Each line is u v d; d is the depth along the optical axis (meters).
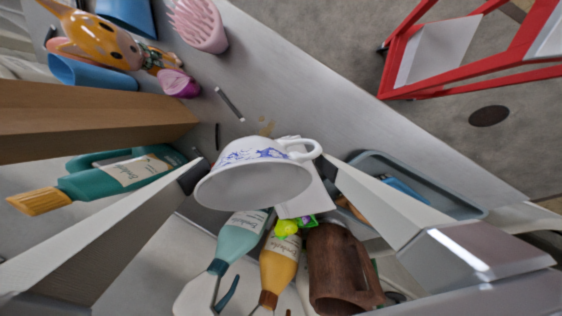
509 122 0.796
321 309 0.234
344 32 0.807
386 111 0.216
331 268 0.234
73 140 0.180
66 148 0.198
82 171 0.240
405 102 0.882
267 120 0.277
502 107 0.774
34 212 0.189
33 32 0.334
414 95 0.695
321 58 0.893
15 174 0.270
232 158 0.078
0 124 0.121
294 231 0.280
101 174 0.247
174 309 0.169
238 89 0.263
